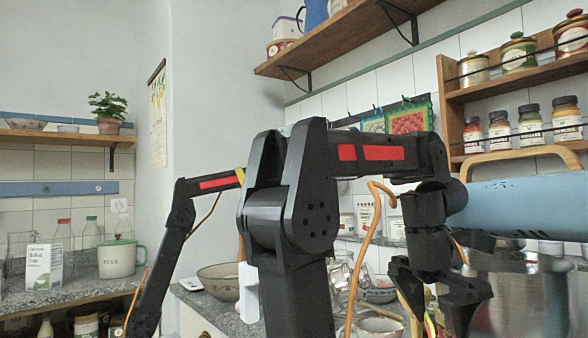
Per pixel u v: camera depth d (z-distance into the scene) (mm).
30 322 1446
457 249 449
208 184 810
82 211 1729
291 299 272
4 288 1311
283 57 1307
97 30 1855
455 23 940
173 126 1318
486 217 501
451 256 456
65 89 1741
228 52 1492
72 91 1758
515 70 737
